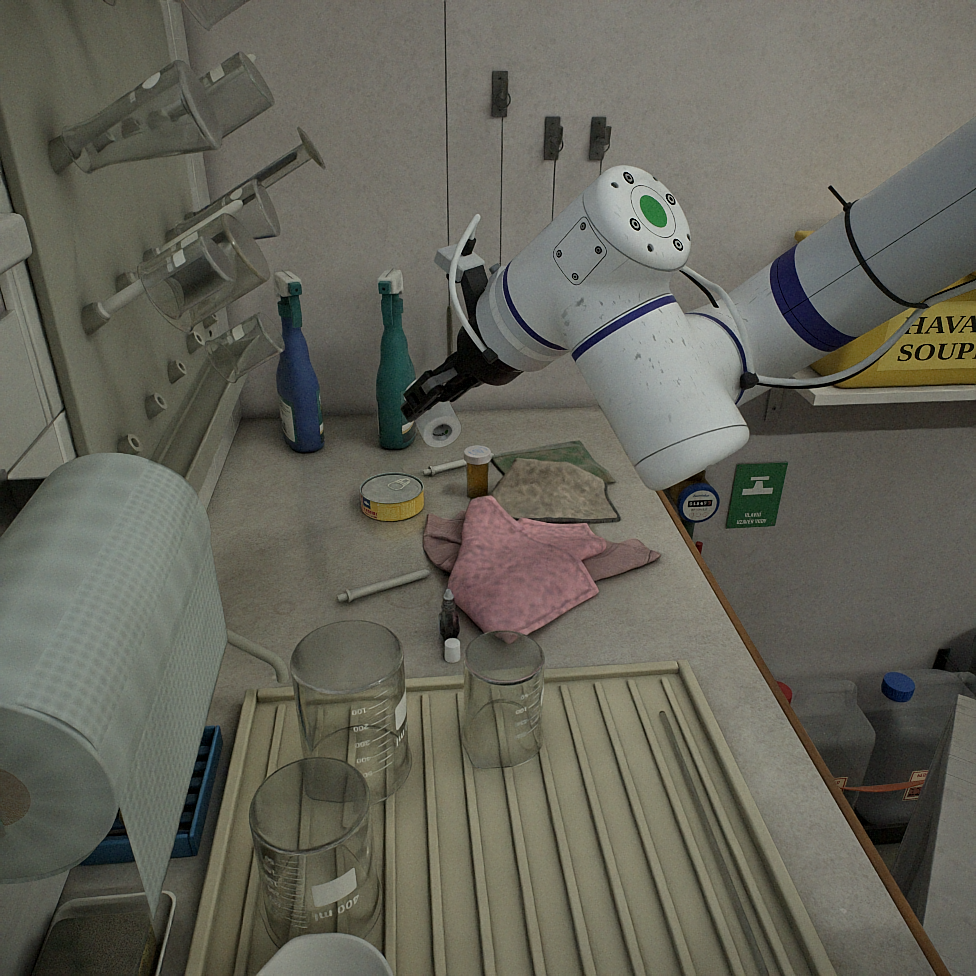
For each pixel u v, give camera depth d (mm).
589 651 878
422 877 629
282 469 1232
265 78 1155
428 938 588
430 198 1257
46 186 618
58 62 650
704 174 1286
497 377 811
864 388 1225
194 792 710
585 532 1075
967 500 1653
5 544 453
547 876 631
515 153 1240
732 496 1579
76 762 364
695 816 681
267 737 748
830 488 1601
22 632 381
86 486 499
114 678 395
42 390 628
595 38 1177
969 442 1586
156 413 837
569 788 704
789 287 698
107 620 413
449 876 630
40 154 609
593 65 1194
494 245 1302
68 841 387
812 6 1189
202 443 868
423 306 1336
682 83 1219
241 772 705
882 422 1542
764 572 1683
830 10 1194
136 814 405
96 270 712
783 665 1815
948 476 1619
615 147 1252
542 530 1069
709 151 1270
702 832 668
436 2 1134
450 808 684
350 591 944
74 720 359
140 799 412
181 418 989
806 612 1748
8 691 351
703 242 1338
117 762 379
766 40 1204
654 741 745
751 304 731
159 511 507
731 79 1224
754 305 728
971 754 876
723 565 1662
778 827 686
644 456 682
